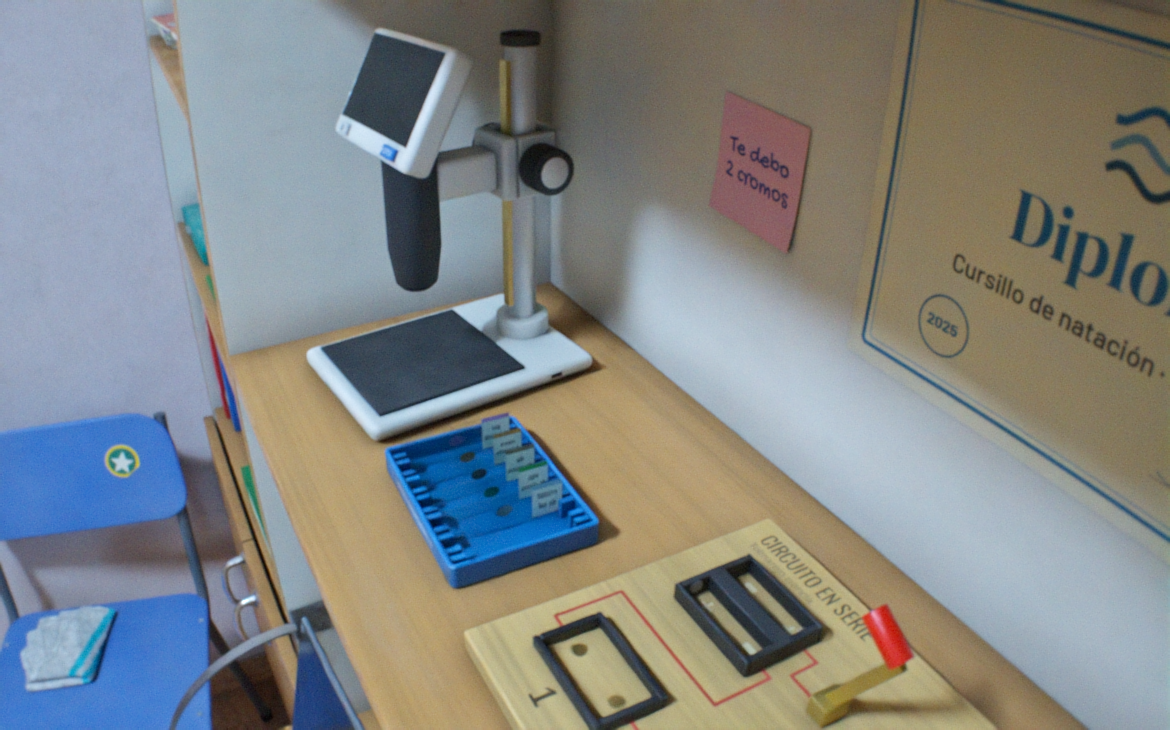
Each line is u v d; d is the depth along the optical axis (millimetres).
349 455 569
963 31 357
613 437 591
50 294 1290
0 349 1283
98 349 1373
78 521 1362
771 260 522
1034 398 373
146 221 1322
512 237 642
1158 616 331
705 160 555
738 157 523
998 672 409
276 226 652
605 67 631
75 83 1168
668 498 536
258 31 577
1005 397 388
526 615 432
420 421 587
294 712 799
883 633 325
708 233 572
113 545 1546
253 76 590
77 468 1333
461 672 417
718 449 580
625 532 508
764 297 536
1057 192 337
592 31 634
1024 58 333
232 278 653
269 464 568
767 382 554
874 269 446
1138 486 330
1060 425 363
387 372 623
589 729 371
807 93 458
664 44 561
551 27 685
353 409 593
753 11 477
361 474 552
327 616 853
